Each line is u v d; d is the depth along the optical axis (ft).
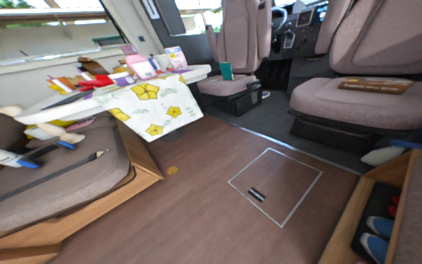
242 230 1.768
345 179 2.103
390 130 1.570
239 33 3.328
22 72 2.765
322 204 1.864
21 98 2.933
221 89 3.370
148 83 1.270
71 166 1.644
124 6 3.168
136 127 1.409
